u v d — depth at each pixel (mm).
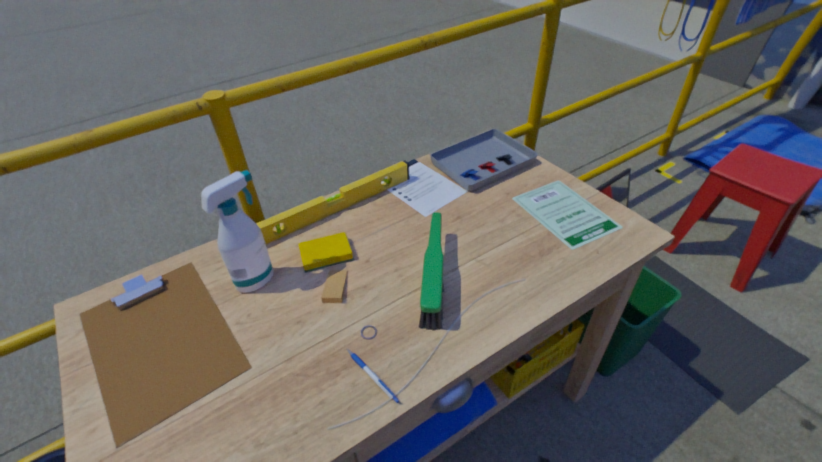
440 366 809
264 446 720
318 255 994
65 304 956
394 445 1164
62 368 841
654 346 1631
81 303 956
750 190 1630
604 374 1544
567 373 1568
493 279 953
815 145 2500
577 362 1390
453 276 964
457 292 931
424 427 1197
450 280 956
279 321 898
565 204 1121
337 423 742
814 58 2725
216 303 940
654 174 2379
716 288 1810
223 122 1053
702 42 2101
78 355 861
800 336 1638
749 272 1736
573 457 1366
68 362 850
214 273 1003
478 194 1169
